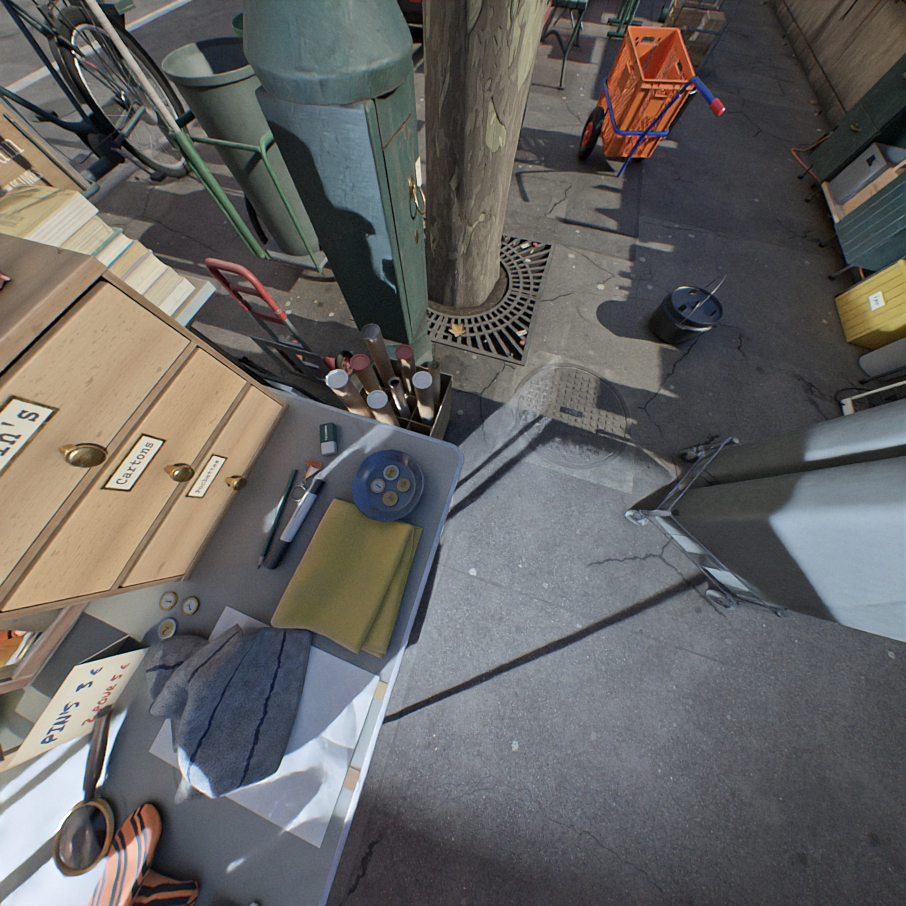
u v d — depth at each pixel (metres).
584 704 0.813
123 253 0.350
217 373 0.250
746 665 0.846
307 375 1.150
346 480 0.327
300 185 0.512
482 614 0.897
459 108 0.730
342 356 1.089
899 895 0.659
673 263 1.498
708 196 1.730
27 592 0.167
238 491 0.320
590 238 1.567
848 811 0.721
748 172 1.840
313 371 1.233
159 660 0.238
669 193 1.736
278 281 1.435
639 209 1.670
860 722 0.792
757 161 1.894
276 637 0.266
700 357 1.270
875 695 0.815
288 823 0.221
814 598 0.594
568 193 1.724
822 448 0.597
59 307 0.147
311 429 0.350
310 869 0.212
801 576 0.585
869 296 1.269
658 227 1.609
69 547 0.182
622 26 2.864
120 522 0.208
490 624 0.887
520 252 1.516
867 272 1.493
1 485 0.145
